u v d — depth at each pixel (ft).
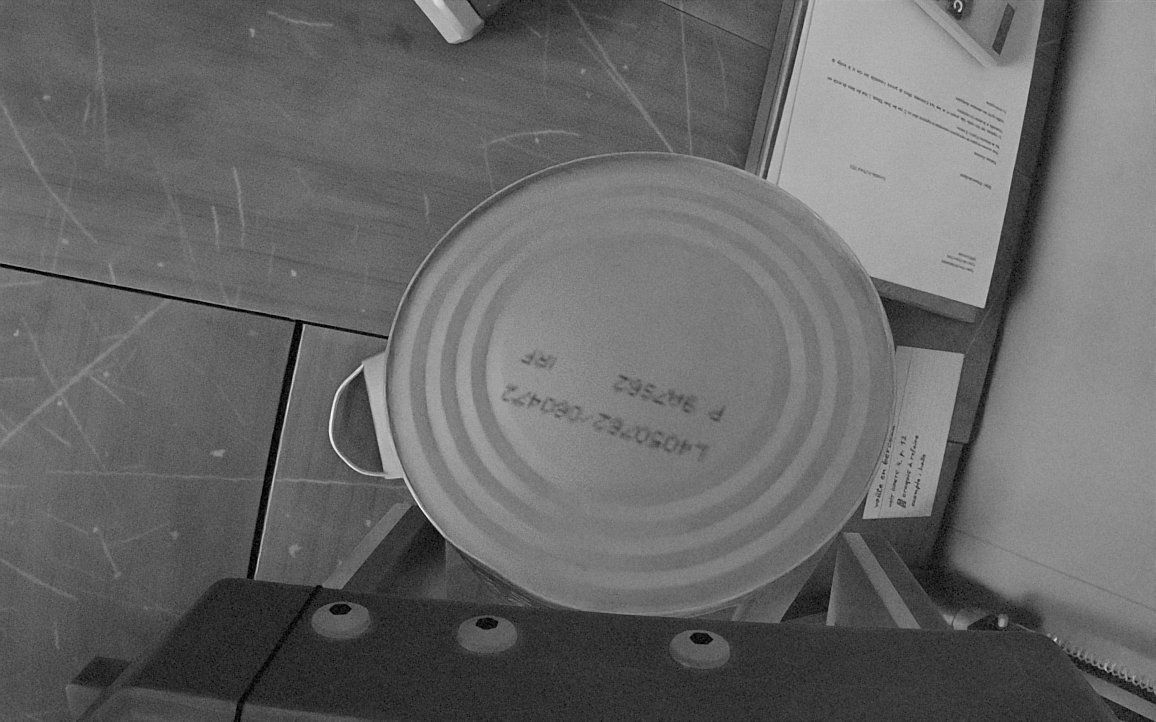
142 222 1.296
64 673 1.349
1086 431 2.028
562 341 0.458
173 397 1.364
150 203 1.297
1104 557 1.939
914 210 1.913
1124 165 2.022
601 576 0.407
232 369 1.400
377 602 0.315
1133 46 2.026
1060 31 2.170
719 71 1.713
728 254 0.474
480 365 0.457
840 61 1.750
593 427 0.437
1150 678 1.694
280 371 1.436
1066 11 2.199
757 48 1.744
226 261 1.365
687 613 0.395
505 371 0.453
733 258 0.473
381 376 1.498
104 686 0.318
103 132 1.247
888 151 1.849
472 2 1.389
